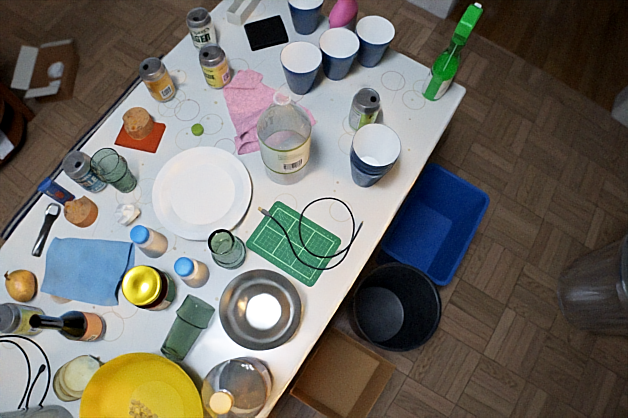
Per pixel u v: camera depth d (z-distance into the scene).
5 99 1.632
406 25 2.079
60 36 2.020
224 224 0.895
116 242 0.888
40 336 0.822
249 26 1.097
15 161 1.762
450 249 1.509
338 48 1.033
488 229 1.709
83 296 0.855
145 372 0.794
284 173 0.882
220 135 0.998
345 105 1.036
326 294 0.876
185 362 0.819
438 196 1.621
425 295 1.334
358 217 0.936
